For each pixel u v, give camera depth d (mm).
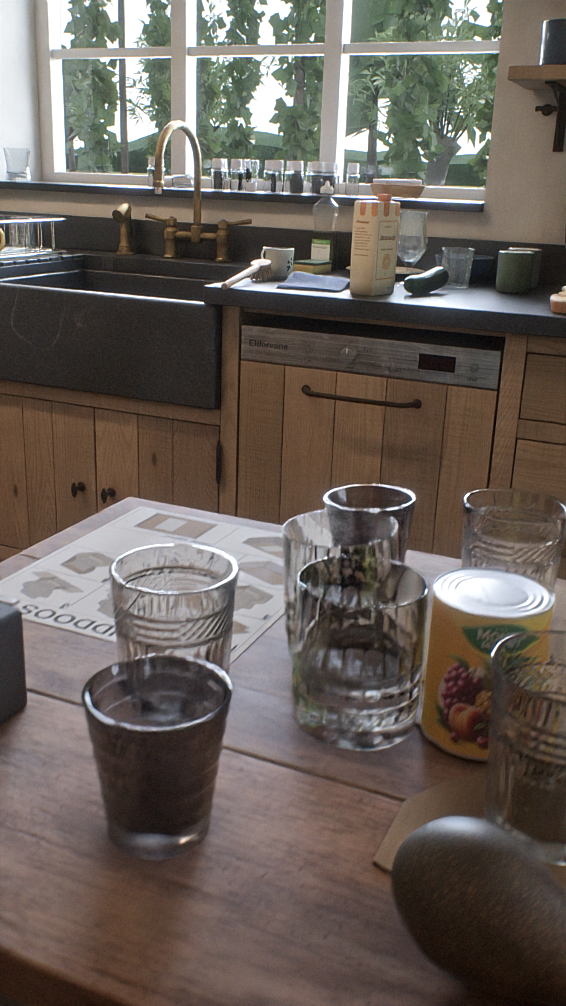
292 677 700
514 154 2381
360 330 2144
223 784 575
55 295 2313
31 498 2565
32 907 474
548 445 1952
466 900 406
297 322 2227
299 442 2185
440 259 2352
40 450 2506
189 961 445
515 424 1968
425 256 2525
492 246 2447
